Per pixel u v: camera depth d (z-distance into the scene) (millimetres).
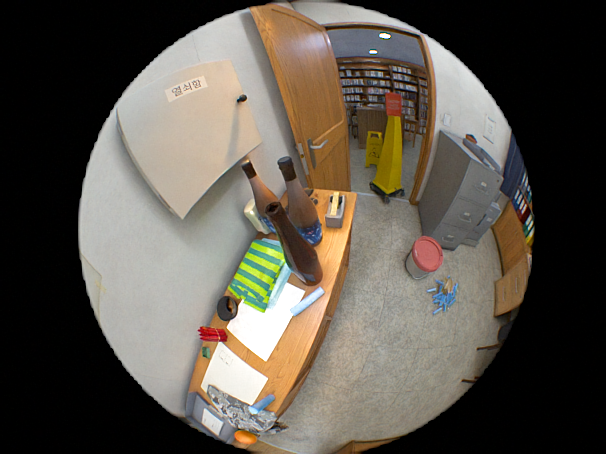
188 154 195
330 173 1012
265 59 286
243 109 276
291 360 263
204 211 343
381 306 953
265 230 531
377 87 2578
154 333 148
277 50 219
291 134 661
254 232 569
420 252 903
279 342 301
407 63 1110
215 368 239
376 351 729
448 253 980
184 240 292
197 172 230
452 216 726
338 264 411
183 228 285
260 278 414
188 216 296
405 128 3178
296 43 245
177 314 250
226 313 351
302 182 890
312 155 697
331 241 465
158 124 101
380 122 1971
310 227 376
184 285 290
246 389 197
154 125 93
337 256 427
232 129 274
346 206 544
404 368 534
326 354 817
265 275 411
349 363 724
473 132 365
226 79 176
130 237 135
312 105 568
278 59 256
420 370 445
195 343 286
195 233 324
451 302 687
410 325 764
